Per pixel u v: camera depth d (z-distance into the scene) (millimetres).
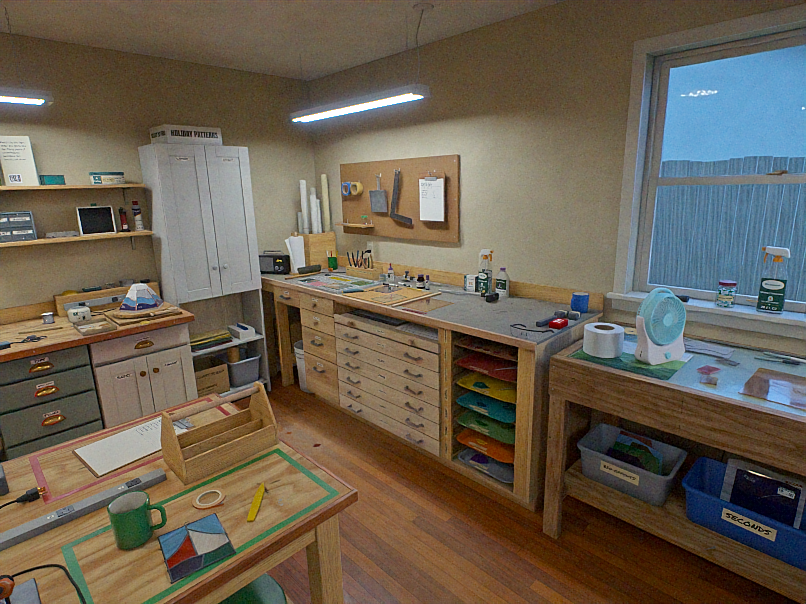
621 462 1962
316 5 2268
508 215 2747
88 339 2420
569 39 2312
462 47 2756
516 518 2210
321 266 3868
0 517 1162
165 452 1350
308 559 1271
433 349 2426
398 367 2656
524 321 2270
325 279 3368
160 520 1136
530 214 2643
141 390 2714
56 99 2722
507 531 2129
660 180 2235
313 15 2398
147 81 3037
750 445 1463
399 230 3391
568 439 2414
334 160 3817
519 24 2481
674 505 1924
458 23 2577
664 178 2244
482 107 2736
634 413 1708
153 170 2910
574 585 1835
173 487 1262
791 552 1600
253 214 3330
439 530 2146
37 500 1223
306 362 3388
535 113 2510
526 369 2058
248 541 1061
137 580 963
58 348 2333
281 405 3426
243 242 3316
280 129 3750
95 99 2855
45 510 1184
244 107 3515
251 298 3584
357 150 3592
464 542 2071
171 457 1312
